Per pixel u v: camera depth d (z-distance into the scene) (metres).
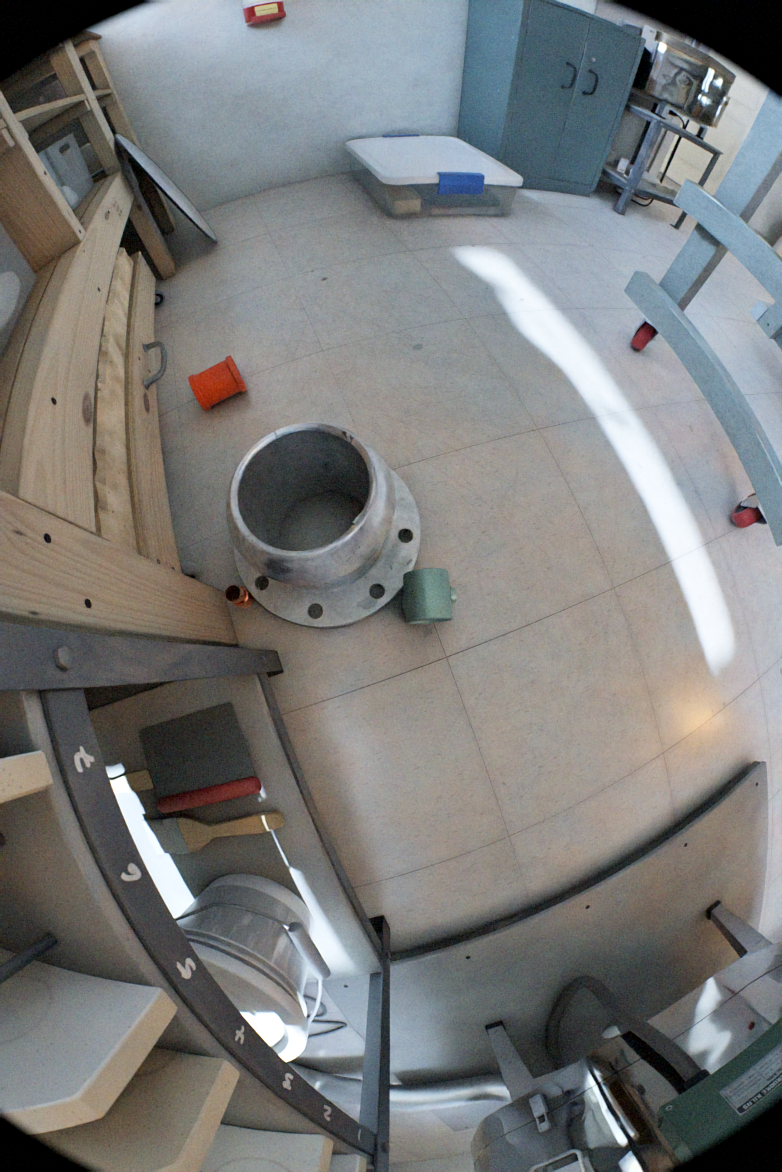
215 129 0.471
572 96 0.321
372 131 0.632
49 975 0.080
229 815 0.405
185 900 0.383
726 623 0.533
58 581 0.211
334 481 0.546
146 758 0.412
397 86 0.436
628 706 0.519
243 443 0.601
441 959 0.419
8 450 0.190
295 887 0.388
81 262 0.257
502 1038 0.339
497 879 0.482
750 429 0.396
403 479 0.582
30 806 0.108
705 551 0.555
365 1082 0.170
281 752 0.418
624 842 0.481
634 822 0.486
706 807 0.459
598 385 0.611
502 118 0.472
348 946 0.372
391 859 0.493
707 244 0.284
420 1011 0.397
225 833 0.391
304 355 0.629
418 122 0.606
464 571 0.558
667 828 0.480
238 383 0.570
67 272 0.233
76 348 0.264
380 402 0.607
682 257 0.351
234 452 0.598
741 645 0.526
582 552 0.559
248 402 0.615
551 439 0.591
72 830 0.111
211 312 0.664
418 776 0.513
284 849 0.397
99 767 0.145
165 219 0.699
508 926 0.434
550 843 0.489
